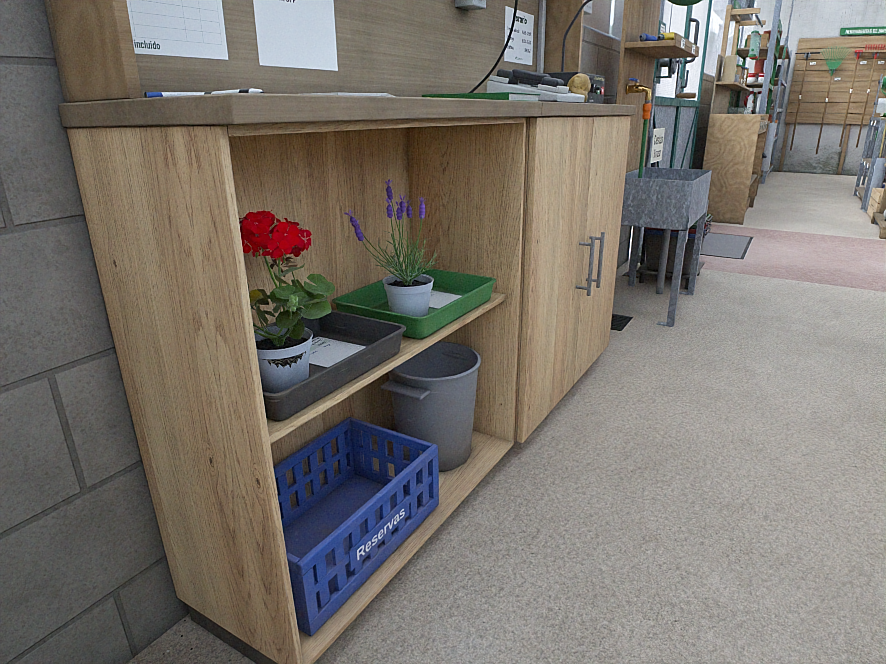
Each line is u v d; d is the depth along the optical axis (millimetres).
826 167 8619
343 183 1205
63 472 816
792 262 3524
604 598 1094
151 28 791
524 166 1247
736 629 1019
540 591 1114
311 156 1112
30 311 742
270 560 804
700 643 994
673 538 1247
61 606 846
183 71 846
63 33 681
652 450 1576
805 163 8747
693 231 2871
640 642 999
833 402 1819
